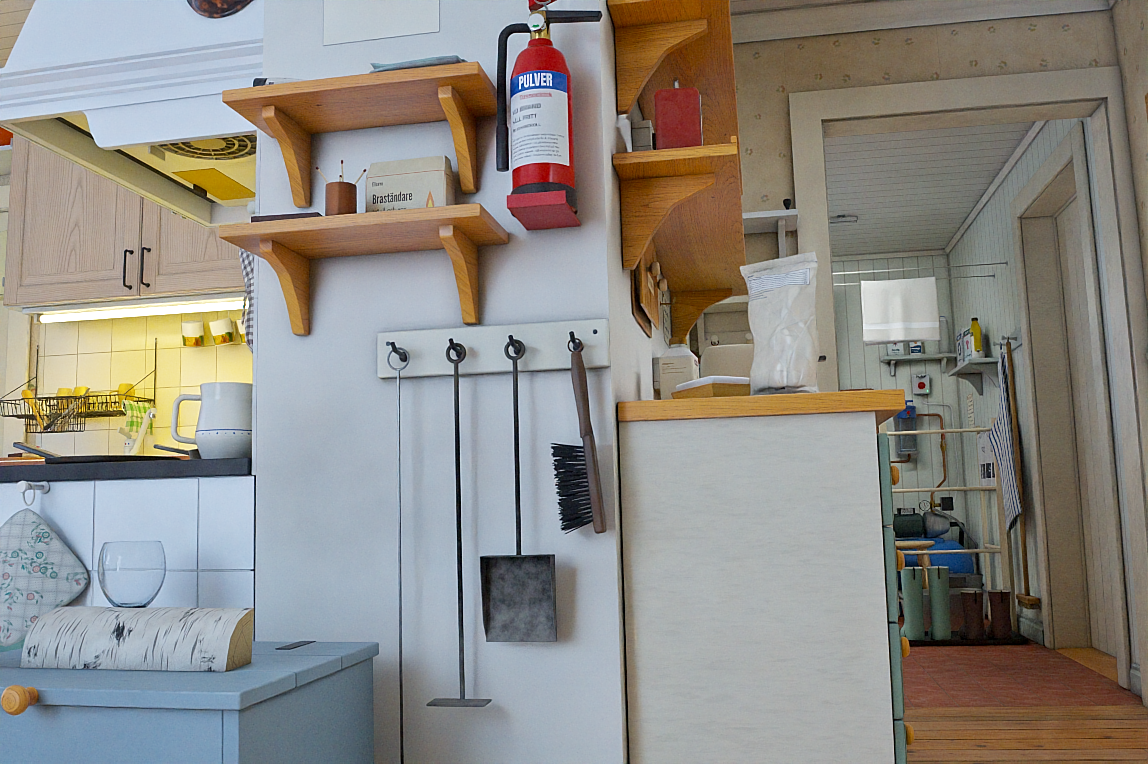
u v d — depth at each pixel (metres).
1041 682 3.757
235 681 1.192
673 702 1.567
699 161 1.725
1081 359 4.460
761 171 3.568
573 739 1.539
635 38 1.842
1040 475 4.614
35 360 4.006
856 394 1.563
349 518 1.644
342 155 1.722
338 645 1.499
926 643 4.781
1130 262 3.291
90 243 3.635
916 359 6.497
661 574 1.594
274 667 1.296
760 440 1.591
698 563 1.586
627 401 1.627
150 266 3.577
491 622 1.538
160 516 1.705
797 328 1.678
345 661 1.405
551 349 1.598
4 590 1.661
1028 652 4.476
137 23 1.945
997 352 5.379
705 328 3.525
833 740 1.518
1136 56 3.222
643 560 1.601
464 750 1.566
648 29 1.839
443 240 1.535
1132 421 3.284
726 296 2.763
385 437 1.649
